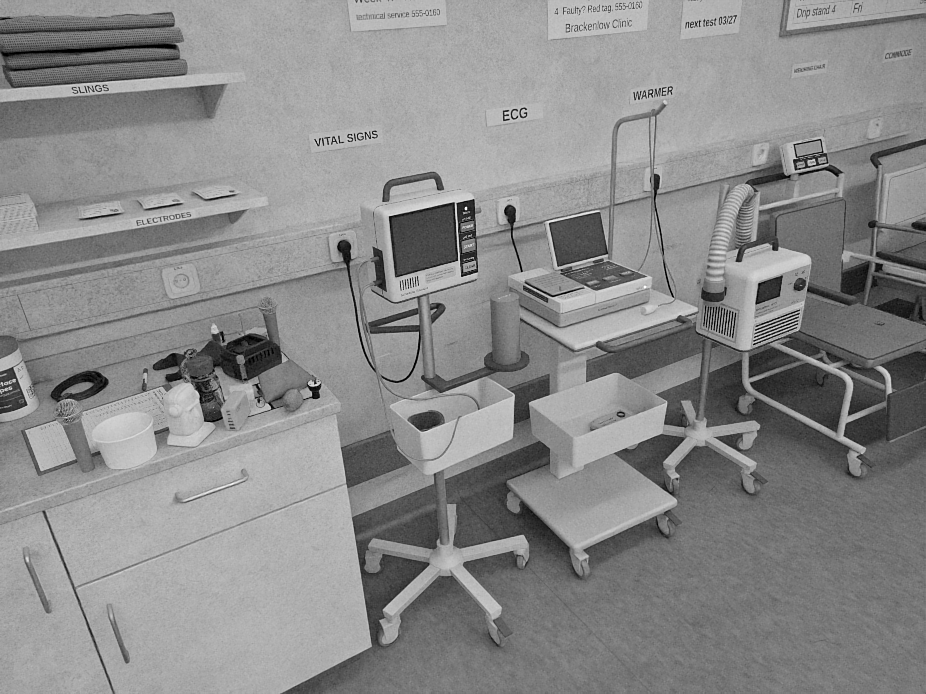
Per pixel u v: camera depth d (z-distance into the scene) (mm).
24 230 1460
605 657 2037
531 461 2881
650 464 2855
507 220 2308
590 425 2353
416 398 1866
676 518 2410
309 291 2111
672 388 3203
